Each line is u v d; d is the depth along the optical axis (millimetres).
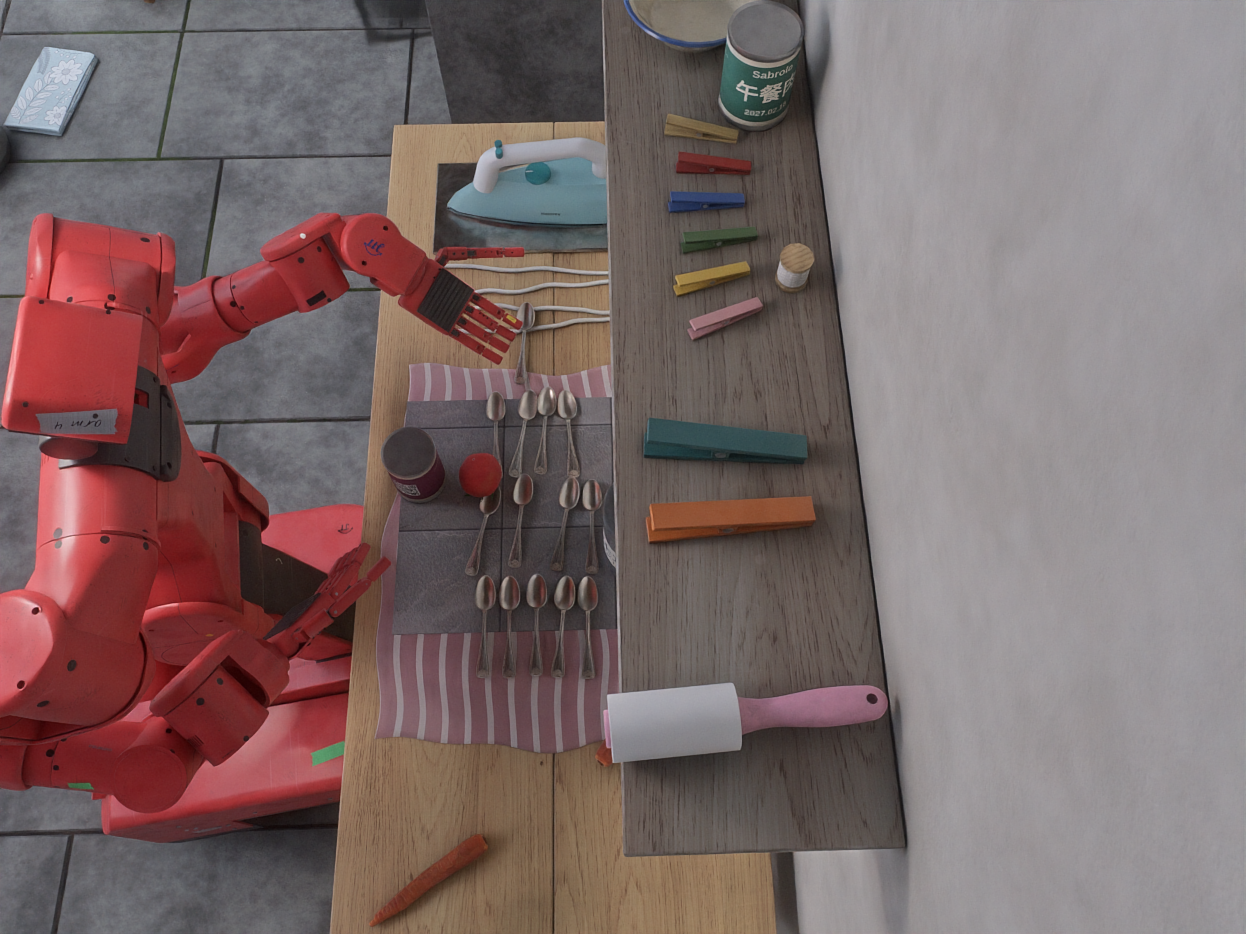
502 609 1414
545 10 2129
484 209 1643
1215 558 383
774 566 882
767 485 912
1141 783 440
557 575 1434
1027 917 566
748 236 1008
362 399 2414
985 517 616
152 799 1065
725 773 813
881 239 832
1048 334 523
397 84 2799
